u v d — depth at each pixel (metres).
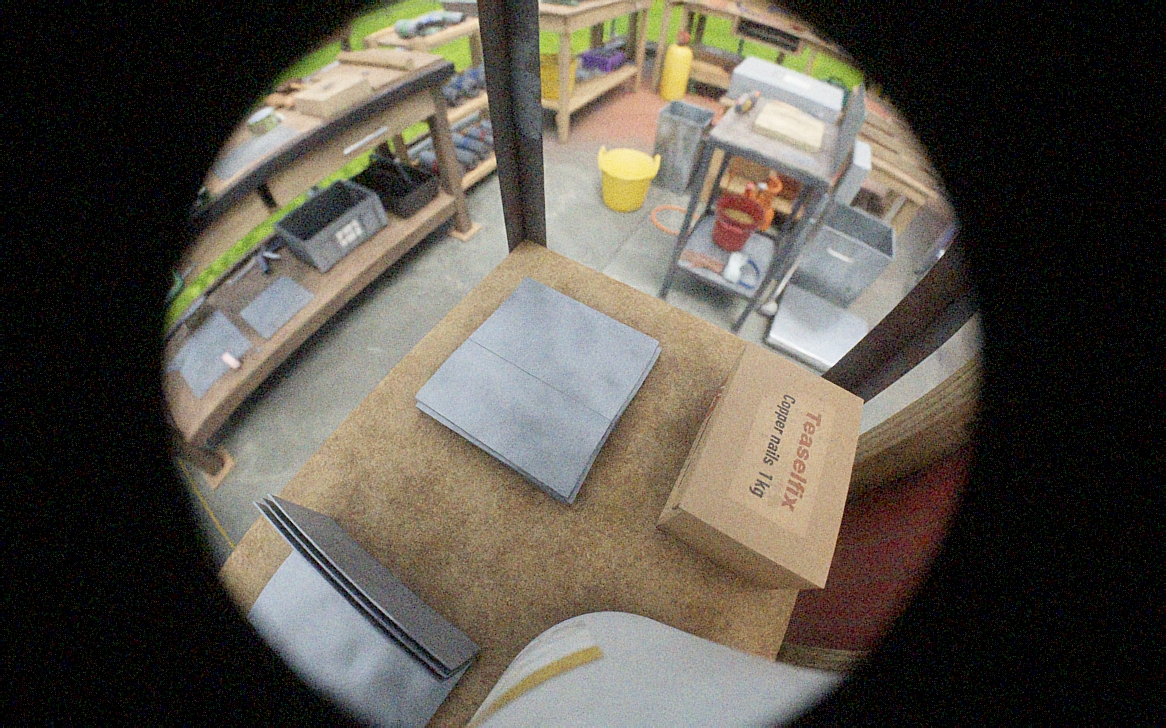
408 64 1.202
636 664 0.088
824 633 0.314
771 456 0.239
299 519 0.215
